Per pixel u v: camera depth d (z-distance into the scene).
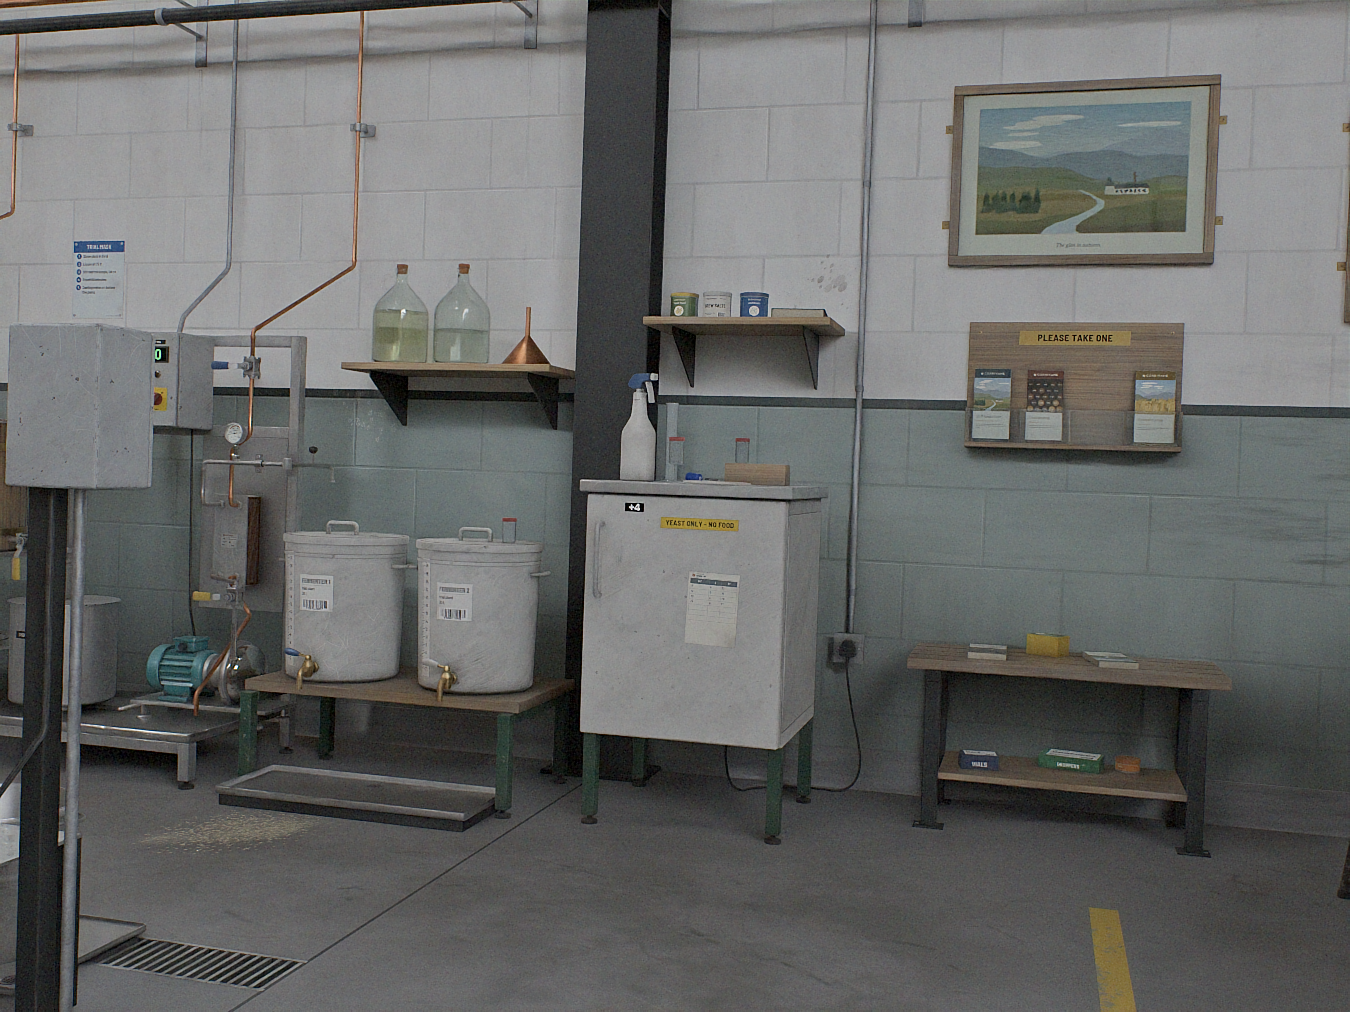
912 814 3.641
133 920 2.598
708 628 3.290
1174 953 2.617
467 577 3.531
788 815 3.583
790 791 3.859
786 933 2.654
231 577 4.026
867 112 3.882
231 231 4.446
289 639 3.715
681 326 3.818
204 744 4.215
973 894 2.949
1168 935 2.722
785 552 3.248
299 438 4.110
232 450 4.011
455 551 3.533
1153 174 3.681
